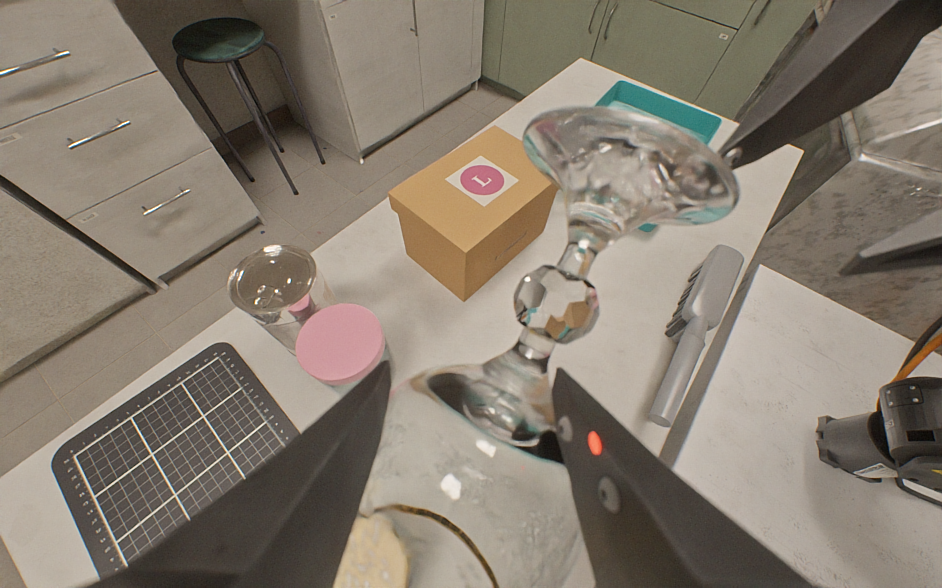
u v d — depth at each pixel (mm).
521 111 637
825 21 95
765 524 343
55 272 1074
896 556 335
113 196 1075
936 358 447
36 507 301
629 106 654
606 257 473
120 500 305
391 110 1741
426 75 1791
